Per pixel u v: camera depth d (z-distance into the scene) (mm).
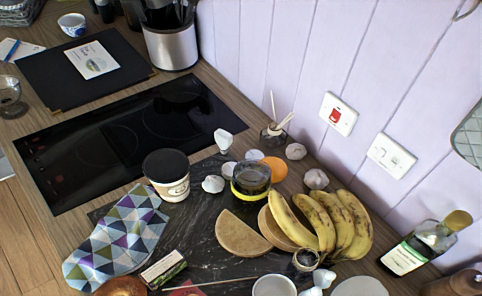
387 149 715
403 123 658
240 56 1006
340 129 803
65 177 940
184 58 1128
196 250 832
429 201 715
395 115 663
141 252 818
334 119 794
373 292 776
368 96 691
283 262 817
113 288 756
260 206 896
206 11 1021
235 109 1082
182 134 1022
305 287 790
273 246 814
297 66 820
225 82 1147
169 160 806
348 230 774
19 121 1051
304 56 783
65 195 910
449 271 786
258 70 970
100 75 1133
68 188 922
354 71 684
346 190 927
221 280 794
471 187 614
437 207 707
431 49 533
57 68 1140
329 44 698
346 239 770
